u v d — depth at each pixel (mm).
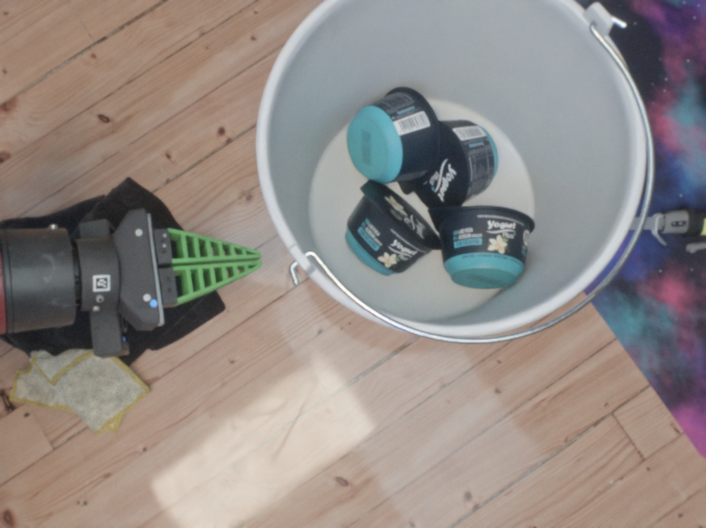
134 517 871
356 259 902
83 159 924
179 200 917
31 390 886
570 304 899
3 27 946
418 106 831
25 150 926
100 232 736
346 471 876
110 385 871
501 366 890
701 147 920
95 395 865
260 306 901
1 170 923
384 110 821
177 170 922
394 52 798
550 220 837
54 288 623
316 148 875
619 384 887
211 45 942
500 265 802
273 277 905
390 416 884
